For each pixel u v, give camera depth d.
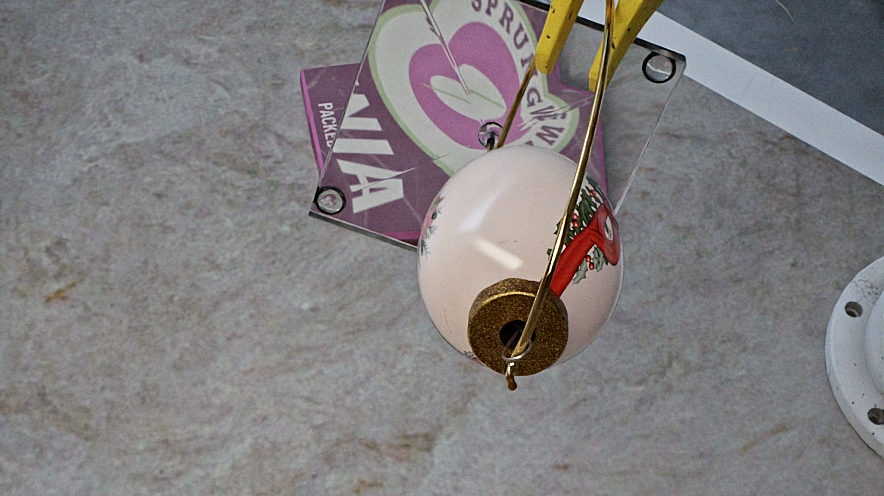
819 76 1.813
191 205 0.765
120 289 0.739
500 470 0.710
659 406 0.733
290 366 0.727
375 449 0.710
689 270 0.771
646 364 0.744
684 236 0.781
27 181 0.763
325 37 0.822
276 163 0.781
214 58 0.810
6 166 0.767
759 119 0.821
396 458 0.709
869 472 0.726
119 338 0.726
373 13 0.833
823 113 0.831
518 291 0.348
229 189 0.771
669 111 0.818
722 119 0.819
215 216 0.763
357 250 0.760
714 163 0.805
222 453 0.703
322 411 0.717
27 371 0.714
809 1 1.869
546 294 0.342
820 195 0.801
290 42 0.819
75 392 0.711
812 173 0.807
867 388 0.736
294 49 0.817
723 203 0.793
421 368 0.732
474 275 0.356
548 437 0.721
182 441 0.704
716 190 0.796
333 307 0.744
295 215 0.767
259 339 0.732
